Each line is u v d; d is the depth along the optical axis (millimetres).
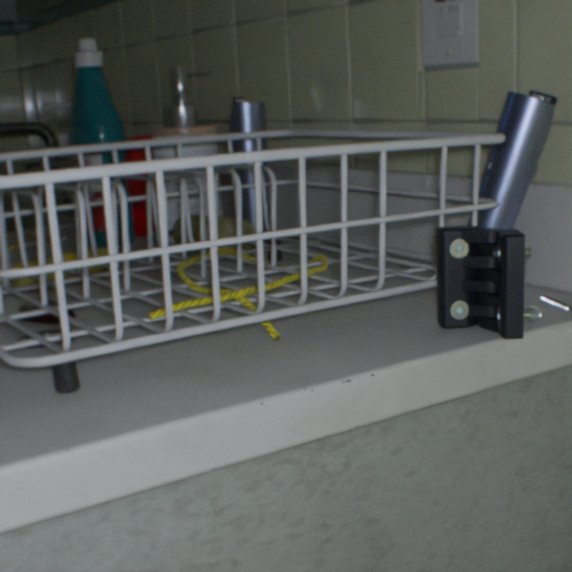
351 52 833
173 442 434
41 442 412
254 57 968
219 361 528
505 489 610
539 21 649
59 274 451
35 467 393
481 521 604
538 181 691
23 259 708
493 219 663
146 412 447
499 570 630
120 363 532
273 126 972
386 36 788
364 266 680
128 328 613
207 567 477
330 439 506
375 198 828
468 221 738
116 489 421
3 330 624
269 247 785
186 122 941
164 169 466
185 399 464
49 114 1543
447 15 723
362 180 837
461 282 570
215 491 468
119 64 1257
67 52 1410
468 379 546
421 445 551
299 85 913
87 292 604
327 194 888
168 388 482
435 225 771
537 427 614
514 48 676
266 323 567
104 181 450
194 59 1077
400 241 815
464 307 576
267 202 921
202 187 637
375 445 528
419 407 528
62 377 476
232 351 548
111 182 613
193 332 509
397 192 721
